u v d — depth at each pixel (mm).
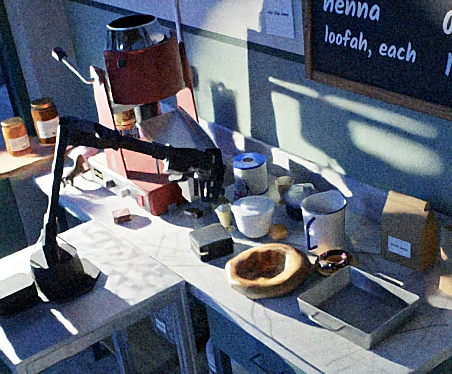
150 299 1938
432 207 1972
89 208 2426
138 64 2168
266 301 1892
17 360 1777
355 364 1658
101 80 2204
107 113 2264
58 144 1822
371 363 1655
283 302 1880
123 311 1900
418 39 1765
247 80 2386
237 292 1940
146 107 2321
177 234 2222
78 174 2541
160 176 2338
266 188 2371
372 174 2103
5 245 2763
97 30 3055
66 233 2262
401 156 1985
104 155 2520
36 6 3139
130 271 2044
